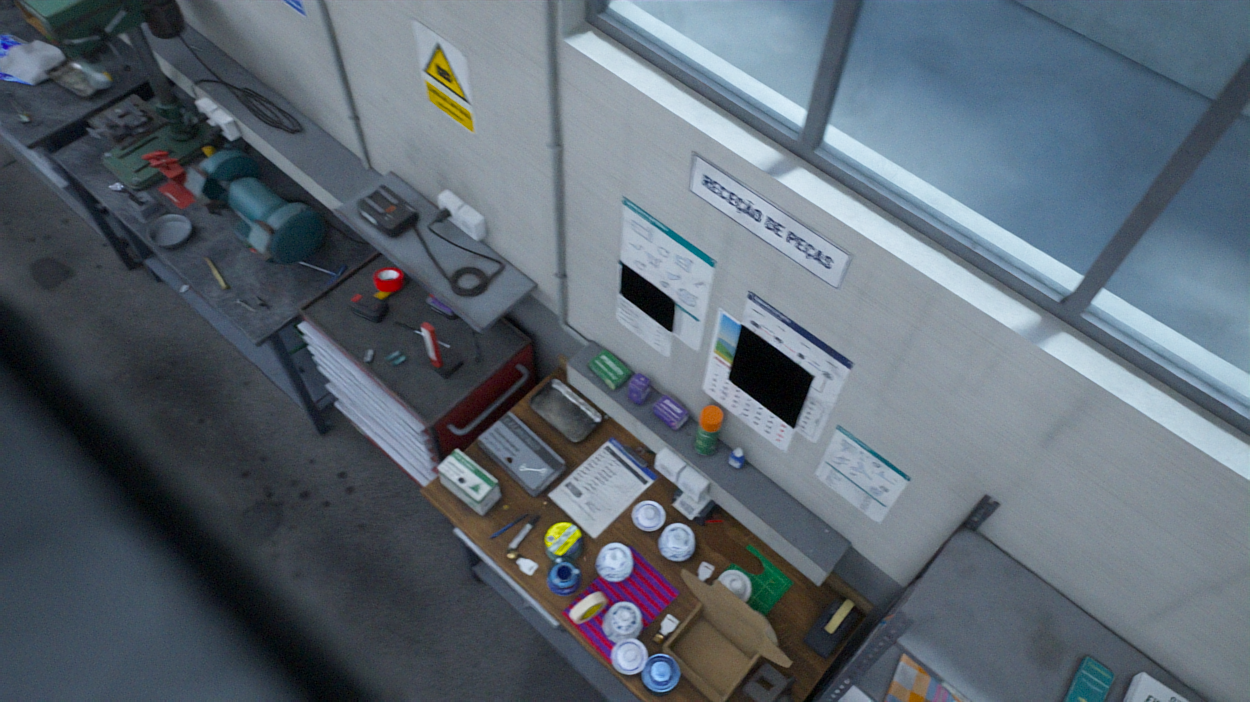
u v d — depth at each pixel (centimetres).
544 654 368.6
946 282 179.4
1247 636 183.8
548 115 236.6
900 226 186.6
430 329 297.7
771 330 228.4
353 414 377.1
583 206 253.3
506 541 299.1
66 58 403.8
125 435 34.0
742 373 251.1
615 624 278.4
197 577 31.0
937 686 238.2
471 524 301.7
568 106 227.8
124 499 32.3
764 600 291.8
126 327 442.2
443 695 359.1
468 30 237.3
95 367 430.1
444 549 389.9
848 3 163.5
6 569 25.9
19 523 26.6
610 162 230.5
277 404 423.4
